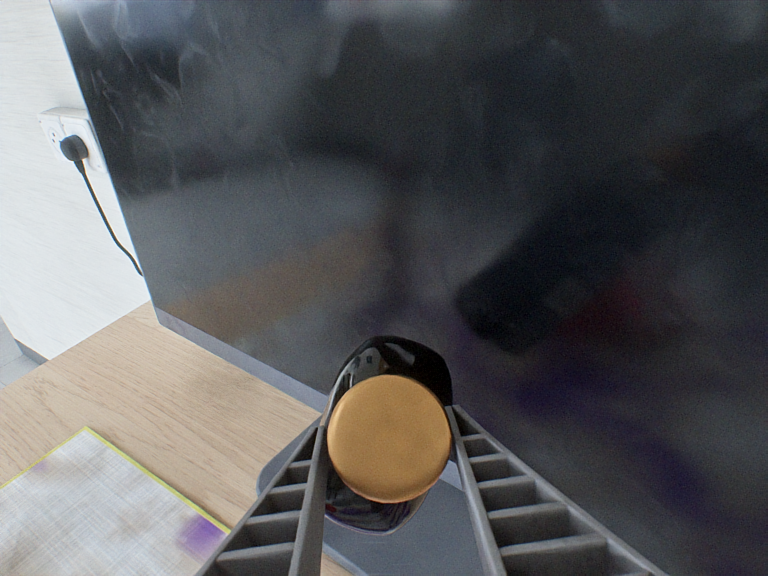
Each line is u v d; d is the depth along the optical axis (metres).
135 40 0.361
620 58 0.184
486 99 0.221
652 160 0.191
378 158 0.271
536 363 0.262
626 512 0.266
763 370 0.198
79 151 0.844
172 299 0.500
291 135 0.304
